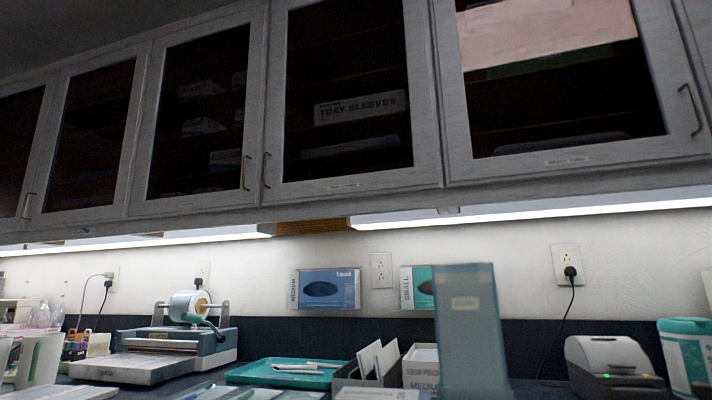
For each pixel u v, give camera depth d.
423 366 0.783
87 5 1.625
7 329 1.450
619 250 0.945
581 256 0.971
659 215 0.934
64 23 1.731
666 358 0.787
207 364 1.069
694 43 0.729
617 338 0.755
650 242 0.926
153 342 1.129
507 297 1.007
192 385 0.933
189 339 1.150
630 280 0.921
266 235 1.218
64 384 0.968
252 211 1.020
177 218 1.109
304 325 1.171
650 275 0.910
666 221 0.925
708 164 0.687
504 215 0.936
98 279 1.562
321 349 1.132
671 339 0.771
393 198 0.886
